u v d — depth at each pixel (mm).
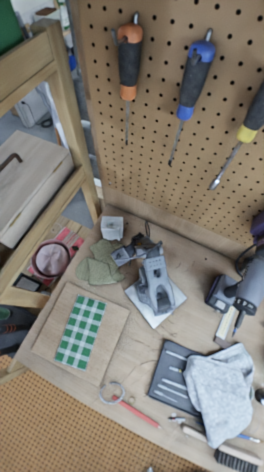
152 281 489
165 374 591
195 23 224
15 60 273
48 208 535
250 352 619
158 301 490
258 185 389
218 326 650
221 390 533
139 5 230
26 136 557
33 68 307
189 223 680
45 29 291
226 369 564
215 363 576
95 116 429
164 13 228
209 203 505
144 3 226
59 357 592
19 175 501
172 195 548
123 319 643
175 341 630
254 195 415
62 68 359
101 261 713
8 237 468
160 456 1145
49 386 1288
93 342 613
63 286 692
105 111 406
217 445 475
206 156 390
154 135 404
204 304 677
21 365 800
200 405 529
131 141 447
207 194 481
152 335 637
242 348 608
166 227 781
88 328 628
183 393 571
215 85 276
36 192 497
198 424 541
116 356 610
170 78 296
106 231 689
